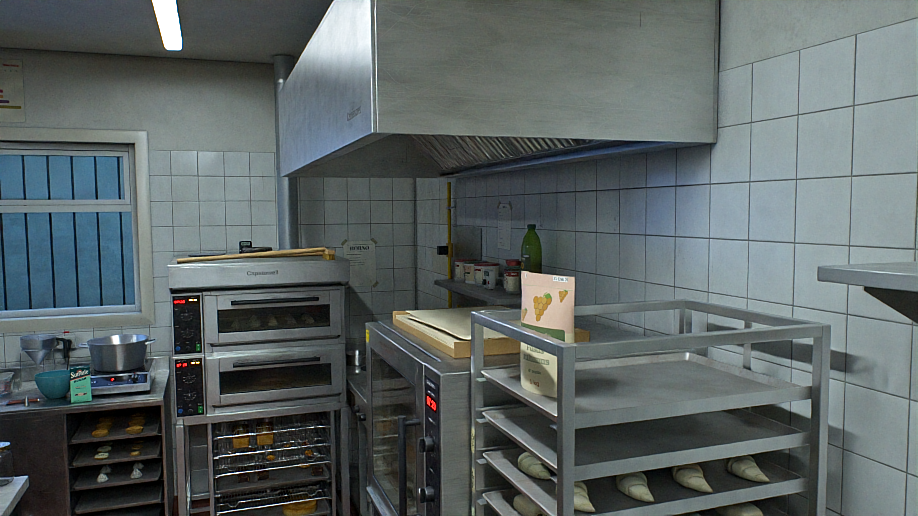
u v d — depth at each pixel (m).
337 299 3.752
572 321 1.473
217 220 4.240
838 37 1.521
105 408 3.485
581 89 1.739
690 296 2.015
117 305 4.180
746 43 1.780
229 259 3.690
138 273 4.189
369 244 4.563
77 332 4.024
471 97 1.643
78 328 4.021
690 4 1.829
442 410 1.691
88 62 3.957
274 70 4.068
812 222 1.600
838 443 1.552
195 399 3.541
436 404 1.716
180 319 3.492
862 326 1.485
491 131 1.666
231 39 3.673
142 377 3.684
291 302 3.671
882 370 1.444
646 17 1.788
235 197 4.266
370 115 1.576
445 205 4.075
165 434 3.635
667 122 1.829
